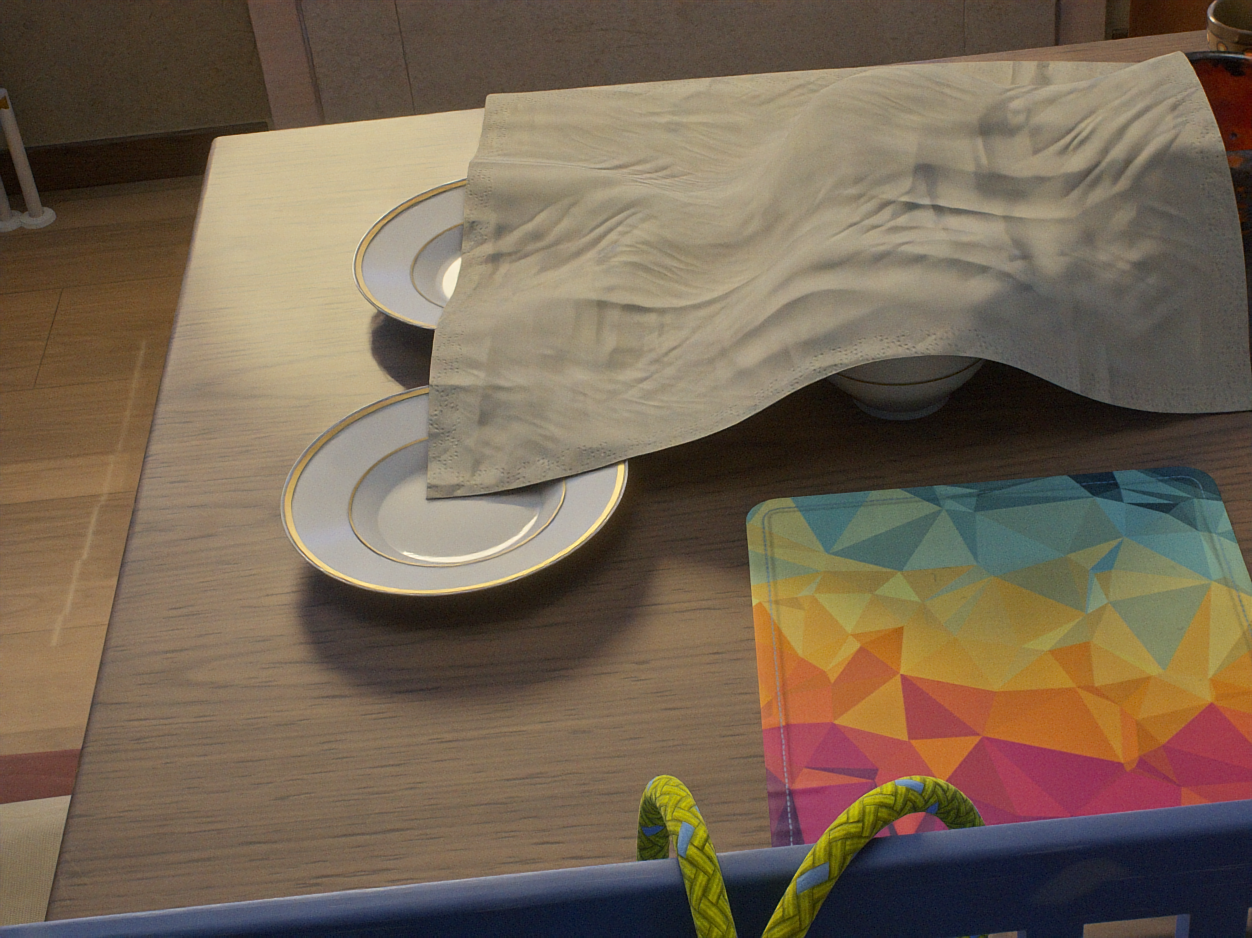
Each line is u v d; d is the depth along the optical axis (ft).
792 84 3.908
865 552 2.876
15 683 6.575
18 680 6.584
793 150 3.379
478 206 3.575
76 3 8.502
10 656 6.675
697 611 2.820
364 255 3.473
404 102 8.759
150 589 2.960
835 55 8.728
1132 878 1.458
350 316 3.450
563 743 2.653
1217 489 2.910
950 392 3.038
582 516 2.911
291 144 3.915
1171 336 3.069
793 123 3.778
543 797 2.585
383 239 3.514
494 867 2.505
